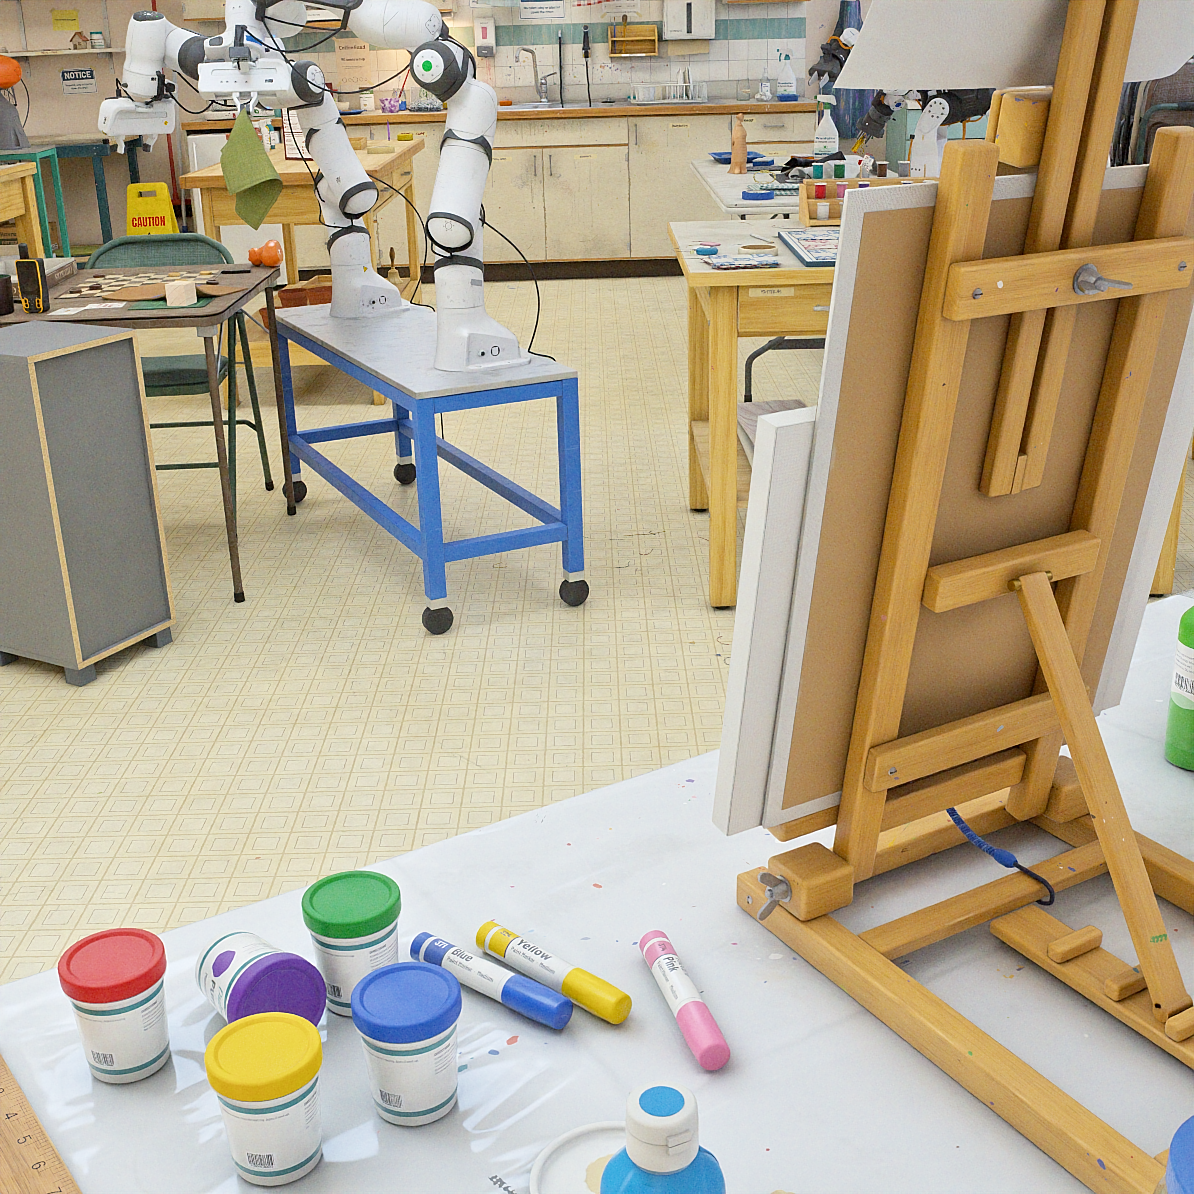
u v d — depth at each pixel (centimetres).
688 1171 60.1
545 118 781.4
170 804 269.0
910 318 80.9
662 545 395.7
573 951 98.2
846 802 96.3
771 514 82.9
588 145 786.6
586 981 91.5
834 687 91.7
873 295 78.8
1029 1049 87.5
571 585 353.4
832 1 815.9
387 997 81.9
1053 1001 91.6
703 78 829.7
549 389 333.8
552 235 803.8
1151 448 97.1
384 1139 81.8
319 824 260.9
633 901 103.6
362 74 827.2
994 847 103.5
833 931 95.1
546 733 292.3
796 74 829.3
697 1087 85.2
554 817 115.0
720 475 338.0
